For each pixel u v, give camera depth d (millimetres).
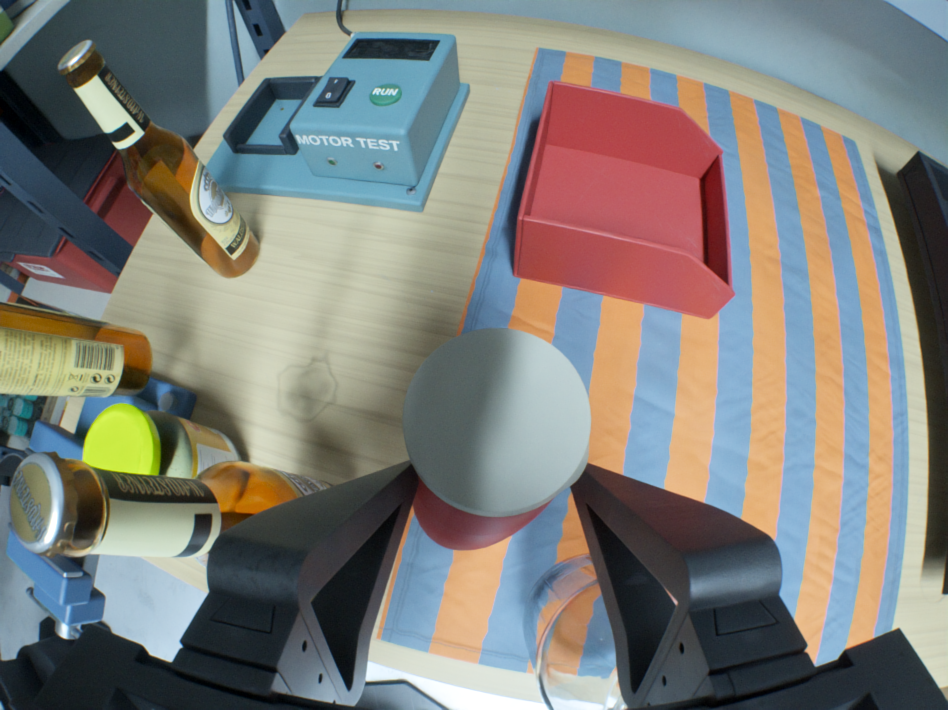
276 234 361
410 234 353
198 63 627
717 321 316
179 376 320
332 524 82
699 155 333
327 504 93
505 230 349
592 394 302
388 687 348
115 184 737
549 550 268
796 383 296
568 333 318
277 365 319
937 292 279
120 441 192
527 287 331
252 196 379
